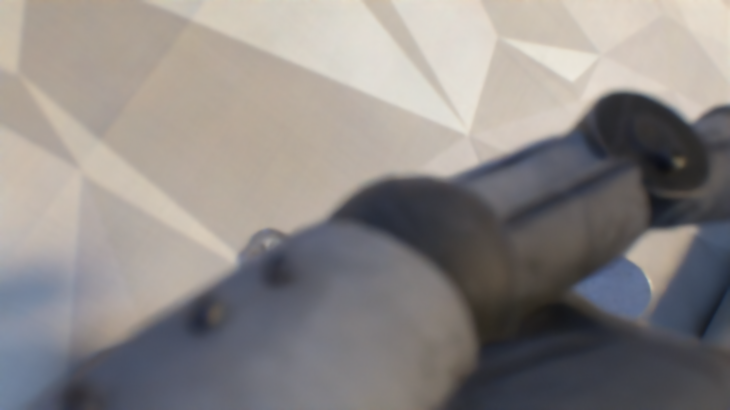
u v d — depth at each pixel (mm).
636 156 69
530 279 58
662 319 237
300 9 170
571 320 66
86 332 141
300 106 169
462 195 56
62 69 141
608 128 71
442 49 192
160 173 150
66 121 141
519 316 61
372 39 180
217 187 157
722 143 76
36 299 137
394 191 56
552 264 60
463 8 197
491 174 66
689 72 250
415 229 53
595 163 68
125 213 146
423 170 187
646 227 73
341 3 176
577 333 52
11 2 137
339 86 175
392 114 183
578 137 71
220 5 159
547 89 213
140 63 149
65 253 140
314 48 171
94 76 144
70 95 142
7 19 136
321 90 172
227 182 158
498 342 52
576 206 63
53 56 140
